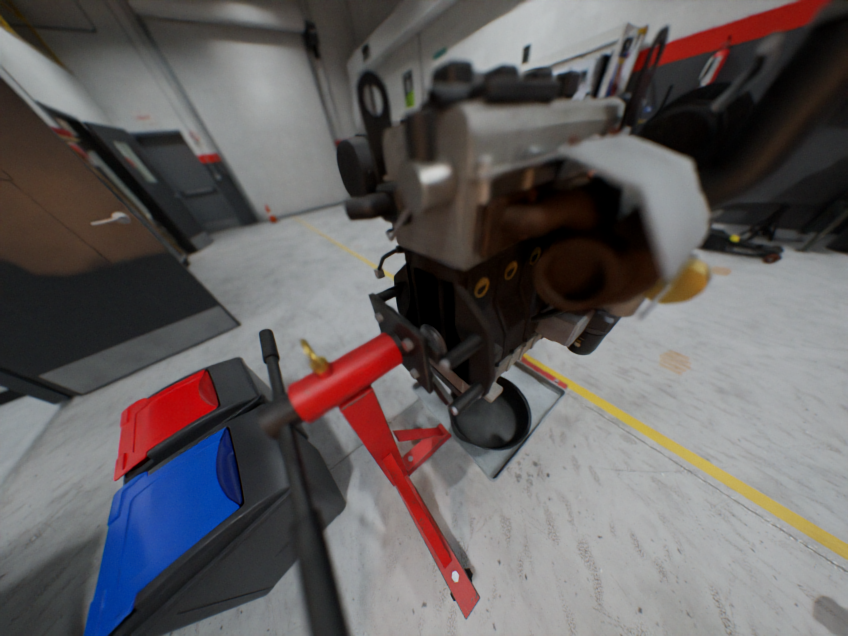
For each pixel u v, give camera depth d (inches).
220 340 72.93
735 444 33.68
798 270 65.04
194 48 170.13
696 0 78.24
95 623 14.93
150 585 15.94
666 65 89.06
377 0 176.73
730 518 27.73
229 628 25.69
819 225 80.18
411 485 29.39
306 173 250.14
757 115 9.01
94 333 56.10
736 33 75.61
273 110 211.19
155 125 176.63
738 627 21.90
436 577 26.84
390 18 159.66
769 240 80.06
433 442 33.37
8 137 39.21
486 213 9.61
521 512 30.55
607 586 24.79
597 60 99.06
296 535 8.13
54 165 43.12
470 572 25.29
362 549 29.56
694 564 25.26
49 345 52.18
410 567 27.75
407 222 12.54
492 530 29.48
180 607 17.37
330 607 6.76
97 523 35.71
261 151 219.28
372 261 112.73
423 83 179.90
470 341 12.92
